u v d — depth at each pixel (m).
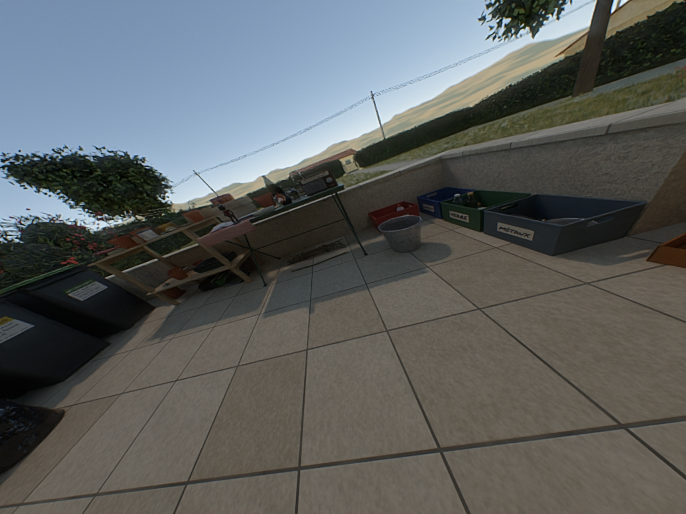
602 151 0.727
